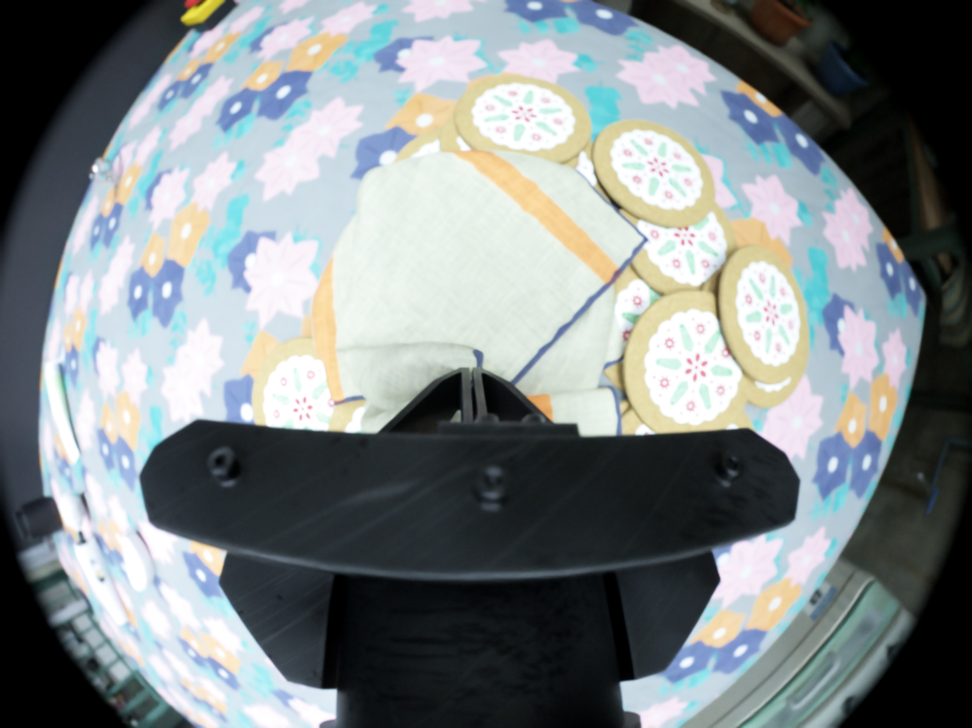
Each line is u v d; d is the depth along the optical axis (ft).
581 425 0.704
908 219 1.887
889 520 1.713
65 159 0.660
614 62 0.711
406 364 0.480
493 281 0.679
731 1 1.408
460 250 0.671
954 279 0.770
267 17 0.808
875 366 0.658
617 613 0.195
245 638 0.885
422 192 0.640
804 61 1.418
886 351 0.649
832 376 0.684
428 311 0.697
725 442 0.167
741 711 1.119
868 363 0.663
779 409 0.707
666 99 0.703
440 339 0.694
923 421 1.688
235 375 0.833
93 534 1.003
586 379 0.707
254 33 0.814
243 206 0.819
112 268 0.900
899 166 1.504
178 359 0.857
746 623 0.723
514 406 0.344
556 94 0.689
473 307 0.688
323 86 0.788
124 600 1.004
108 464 0.935
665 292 0.690
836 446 0.685
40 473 1.089
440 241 0.668
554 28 0.720
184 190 0.846
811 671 0.939
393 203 0.653
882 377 0.654
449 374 0.360
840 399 0.681
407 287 0.690
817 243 0.674
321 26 0.785
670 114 0.705
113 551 0.977
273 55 0.805
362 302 0.700
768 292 0.622
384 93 0.772
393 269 0.682
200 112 0.840
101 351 0.916
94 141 0.797
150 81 0.891
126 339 0.890
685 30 2.416
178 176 0.850
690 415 0.660
